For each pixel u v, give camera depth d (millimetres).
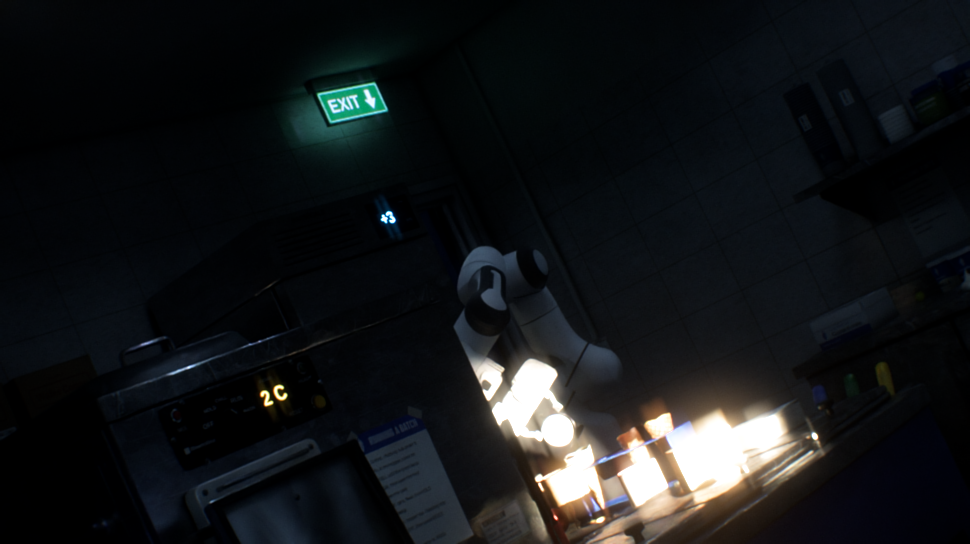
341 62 5663
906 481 2629
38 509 2312
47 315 4697
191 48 4687
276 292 4503
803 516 2380
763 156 5383
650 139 5669
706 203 5576
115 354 4814
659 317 5822
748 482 2387
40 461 2271
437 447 2556
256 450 2299
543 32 5869
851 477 2515
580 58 5787
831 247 5291
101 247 4936
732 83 5396
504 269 3541
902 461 2645
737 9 5317
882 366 2963
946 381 4434
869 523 2499
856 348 4578
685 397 5827
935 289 5043
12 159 4828
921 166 5012
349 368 2491
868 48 5038
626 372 5980
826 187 4906
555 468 6323
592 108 5803
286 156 5660
